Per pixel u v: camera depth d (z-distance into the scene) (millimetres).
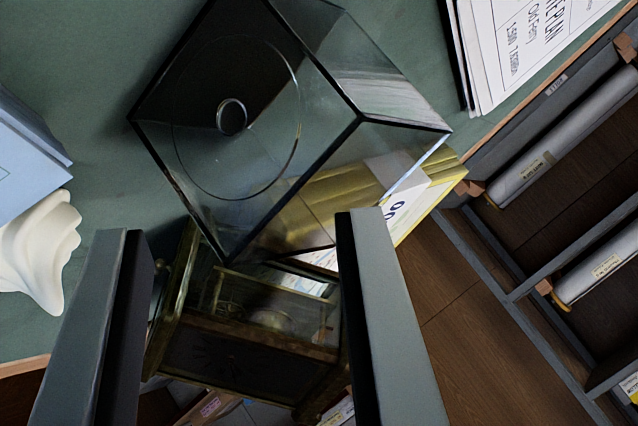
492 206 2335
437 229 2445
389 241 76
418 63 377
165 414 3012
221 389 376
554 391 2242
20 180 197
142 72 237
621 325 2125
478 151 1935
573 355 2202
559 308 2227
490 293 2350
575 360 2199
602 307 2154
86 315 70
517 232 2293
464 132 547
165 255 383
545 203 2240
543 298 2205
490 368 2357
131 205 311
